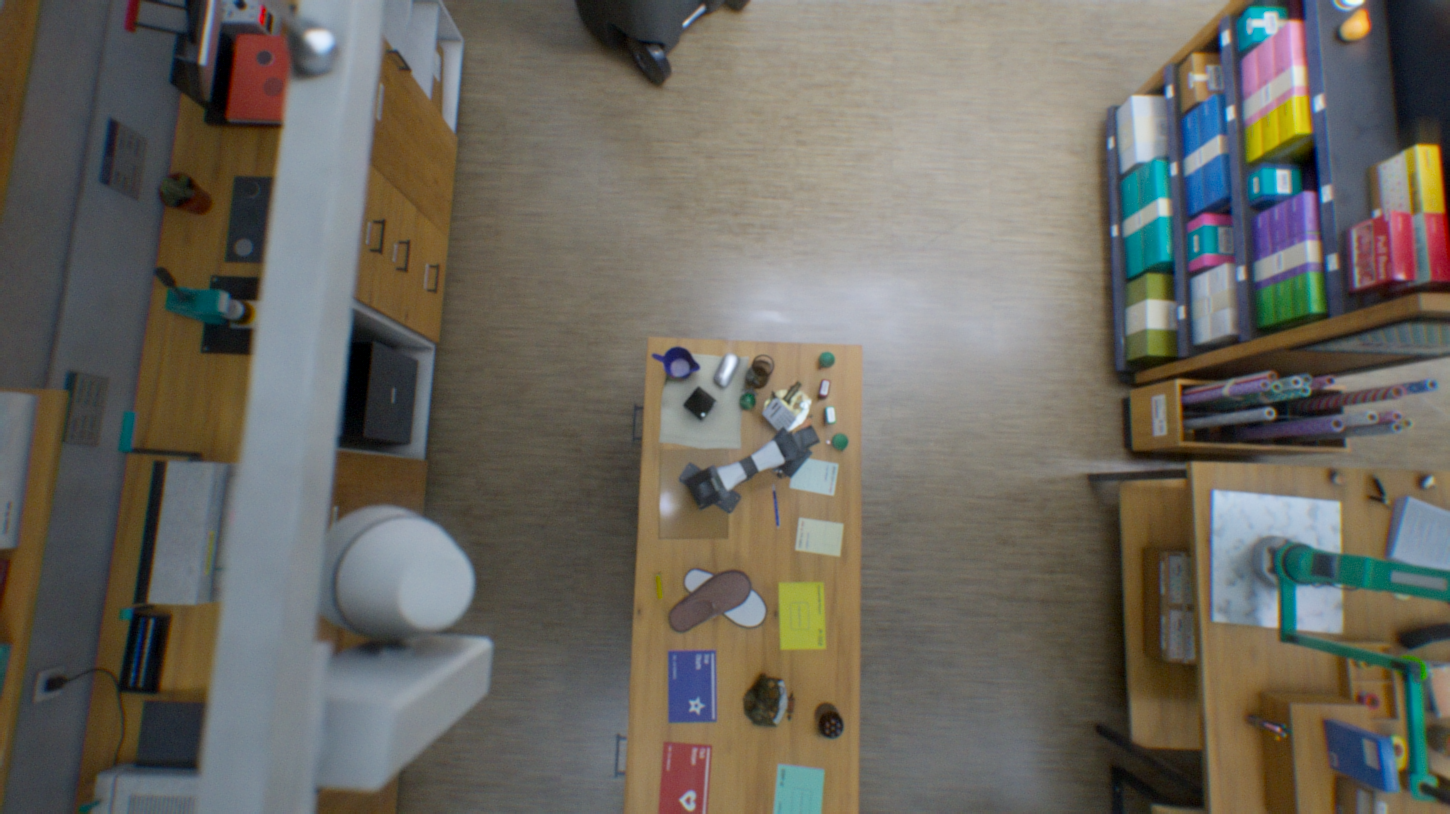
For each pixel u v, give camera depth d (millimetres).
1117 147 3242
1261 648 2384
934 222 3369
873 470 3208
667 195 3383
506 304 3308
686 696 2213
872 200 3383
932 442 3226
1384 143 2260
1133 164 3123
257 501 384
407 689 471
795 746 2196
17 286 1947
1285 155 2493
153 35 2354
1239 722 2352
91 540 2190
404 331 2876
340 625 566
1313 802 2197
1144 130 3115
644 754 2191
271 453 388
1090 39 3500
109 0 2201
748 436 2326
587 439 3223
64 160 2072
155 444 2317
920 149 3419
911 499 3191
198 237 2413
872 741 3050
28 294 1979
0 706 1712
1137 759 3043
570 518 3175
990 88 3463
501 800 3013
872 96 3455
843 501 2299
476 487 3192
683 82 3462
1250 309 2493
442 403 3244
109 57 2190
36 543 1764
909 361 3277
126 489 2297
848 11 3516
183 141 2460
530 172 3397
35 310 2001
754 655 2232
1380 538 2435
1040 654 3101
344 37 421
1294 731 2225
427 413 3134
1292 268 2342
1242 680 2370
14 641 1732
